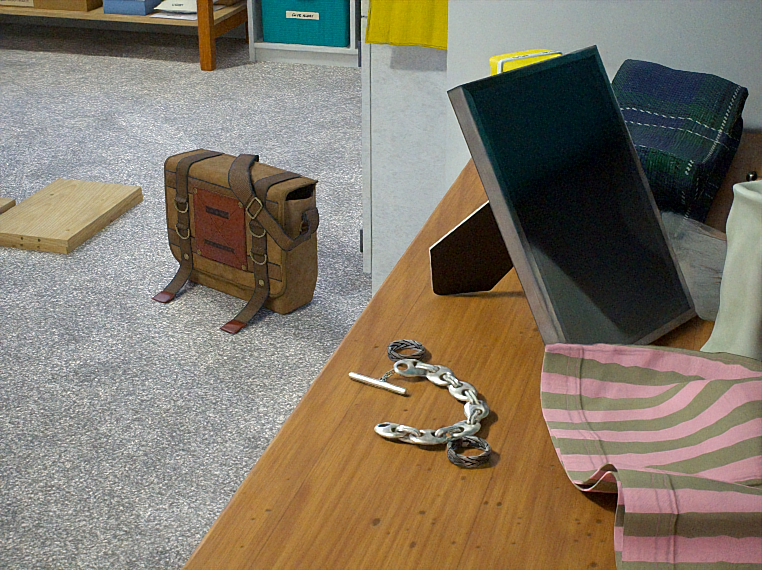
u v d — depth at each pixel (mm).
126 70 4416
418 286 843
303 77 4322
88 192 3147
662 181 906
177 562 1805
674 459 632
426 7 2242
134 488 1981
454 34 1227
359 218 3074
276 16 4453
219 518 596
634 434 659
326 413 686
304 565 562
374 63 2393
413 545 575
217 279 2646
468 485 621
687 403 672
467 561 564
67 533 1871
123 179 3345
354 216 3087
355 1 4343
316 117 3876
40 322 2538
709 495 551
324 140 3659
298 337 2472
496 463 639
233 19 4570
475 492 615
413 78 2383
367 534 583
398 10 2253
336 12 4385
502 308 810
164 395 2258
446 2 2230
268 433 2135
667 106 1071
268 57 4529
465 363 740
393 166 2467
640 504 546
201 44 4373
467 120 696
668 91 1087
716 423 649
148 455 2071
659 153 896
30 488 1982
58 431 2143
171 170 2619
